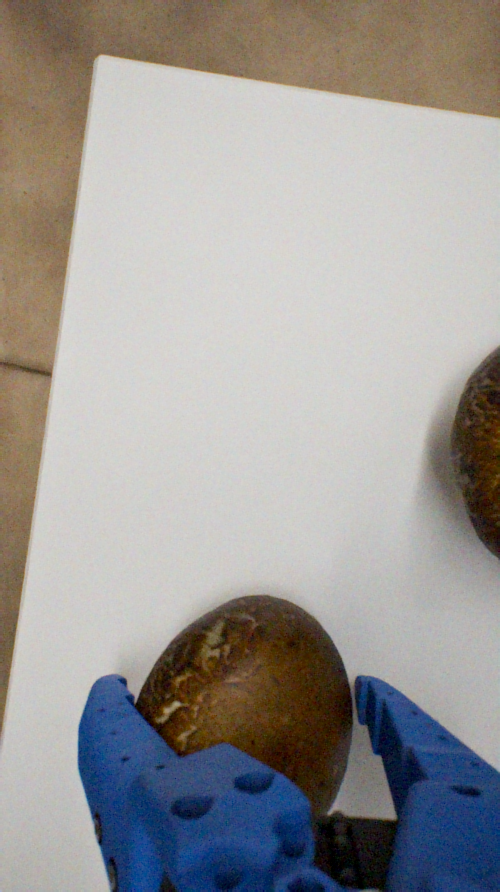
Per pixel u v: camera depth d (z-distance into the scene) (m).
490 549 0.133
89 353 0.166
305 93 0.155
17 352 1.078
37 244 1.054
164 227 0.161
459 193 0.155
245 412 0.165
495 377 0.130
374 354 0.161
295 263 0.160
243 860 0.078
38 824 0.183
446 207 0.155
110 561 0.172
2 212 1.051
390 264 0.158
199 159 0.158
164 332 0.164
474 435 0.127
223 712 0.131
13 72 1.024
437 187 0.155
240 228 0.159
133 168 0.159
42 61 1.018
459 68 0.977
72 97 1.022
